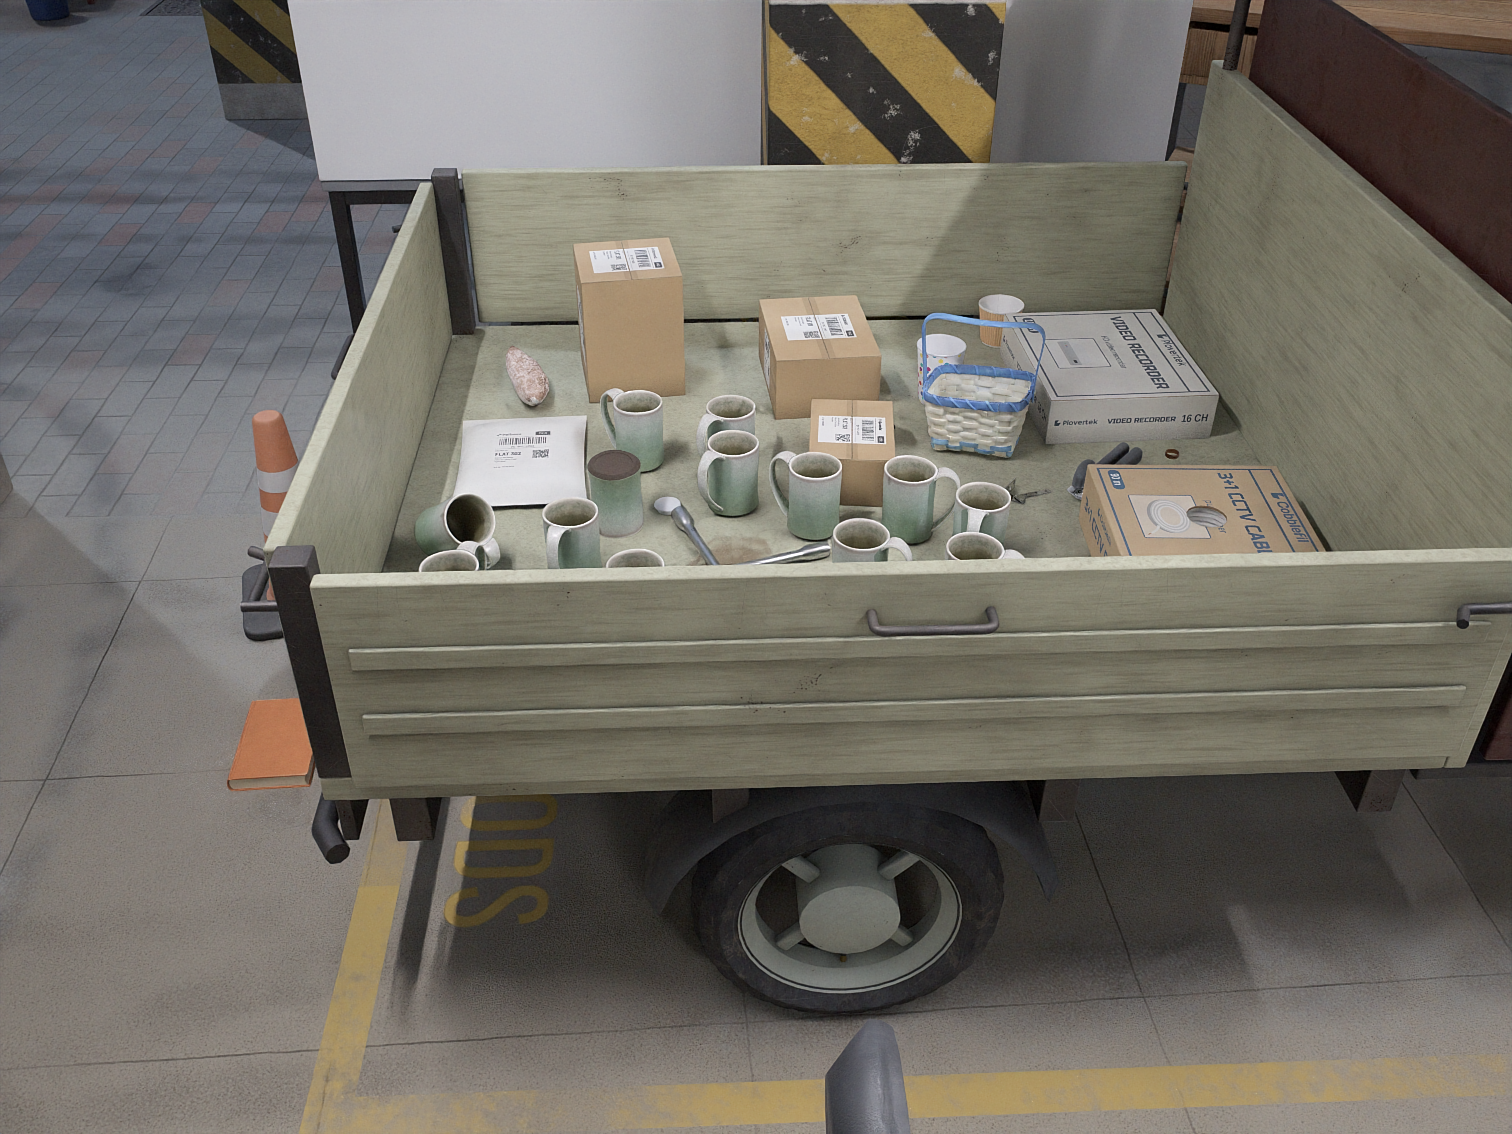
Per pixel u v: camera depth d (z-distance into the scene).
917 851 1.960
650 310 2.480
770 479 2.208
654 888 1.956
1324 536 2.168
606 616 1.594
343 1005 2.188
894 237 2.764
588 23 2.895
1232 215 2.506
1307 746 1.765
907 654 1.638
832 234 2.755
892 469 2.183
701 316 2.844
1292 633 1.646
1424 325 1.858
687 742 1.712
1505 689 1.879
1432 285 1.835
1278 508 2.088
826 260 2.786
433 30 2.885
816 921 2.028
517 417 2.519
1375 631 1.650
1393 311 1.939
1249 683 1.699
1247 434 2.461
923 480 2.194
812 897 2.015
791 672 1.655
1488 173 1.770
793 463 2.172
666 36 2.918
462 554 1.960
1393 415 1.945
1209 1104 2.052
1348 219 2.065
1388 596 1.630
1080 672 1.676
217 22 5.587
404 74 2.933
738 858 1.954
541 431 2.414
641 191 2.686
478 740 1.694
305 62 2.908
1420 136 1.933
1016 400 2.444
